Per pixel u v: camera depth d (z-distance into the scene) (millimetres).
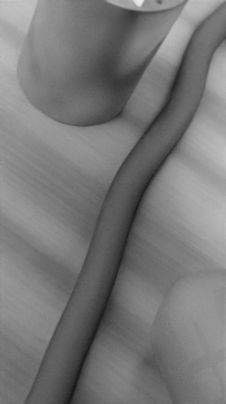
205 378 84
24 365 135
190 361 86
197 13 196
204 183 167
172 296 92
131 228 156
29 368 135
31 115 165
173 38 189
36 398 117
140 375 139
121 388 137
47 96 160
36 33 152
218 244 159
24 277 144
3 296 141
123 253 152
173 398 92
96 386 136
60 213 154
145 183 153
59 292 144
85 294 131
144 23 134
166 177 165
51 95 159
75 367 122
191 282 91
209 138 174
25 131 163
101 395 136
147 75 180
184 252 156
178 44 188
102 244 139
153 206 160
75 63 147
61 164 160
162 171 166
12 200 153
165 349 91
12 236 148
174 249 156
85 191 158
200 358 85
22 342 137
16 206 152
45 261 147
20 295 142
